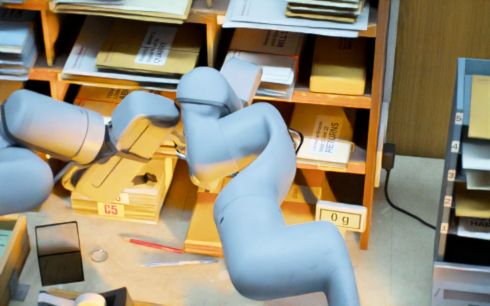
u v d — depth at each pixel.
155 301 2.191
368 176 2.174
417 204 2.385
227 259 1.489
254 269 1.451
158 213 2.348
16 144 1.724
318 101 2.088
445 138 2.463
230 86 1.718
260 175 1.575
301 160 2.157
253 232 1.478
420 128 2.456
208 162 1.669
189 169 1.829
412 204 2.385
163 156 2.172
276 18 1.969
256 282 1.455
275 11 1.985
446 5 2.271
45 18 2.077
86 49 2.126
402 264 2.260
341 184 2.430
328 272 1.461
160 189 2.316
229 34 2.212
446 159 2.107
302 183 2.385
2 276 2.133
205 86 1.688
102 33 2.163
